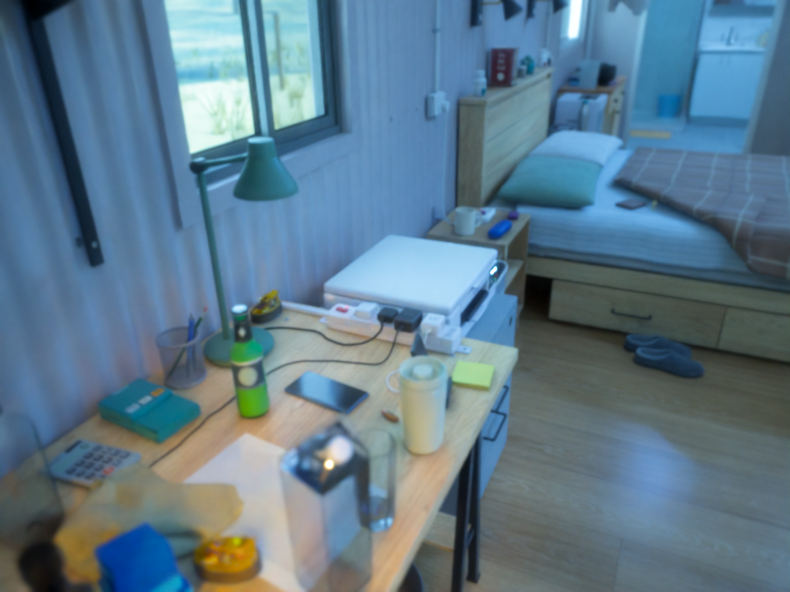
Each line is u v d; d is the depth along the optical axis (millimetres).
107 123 1077
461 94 2714
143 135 1154
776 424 2227
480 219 2466
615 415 2291
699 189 2785
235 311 1026
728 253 2445
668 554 1721
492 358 1279
